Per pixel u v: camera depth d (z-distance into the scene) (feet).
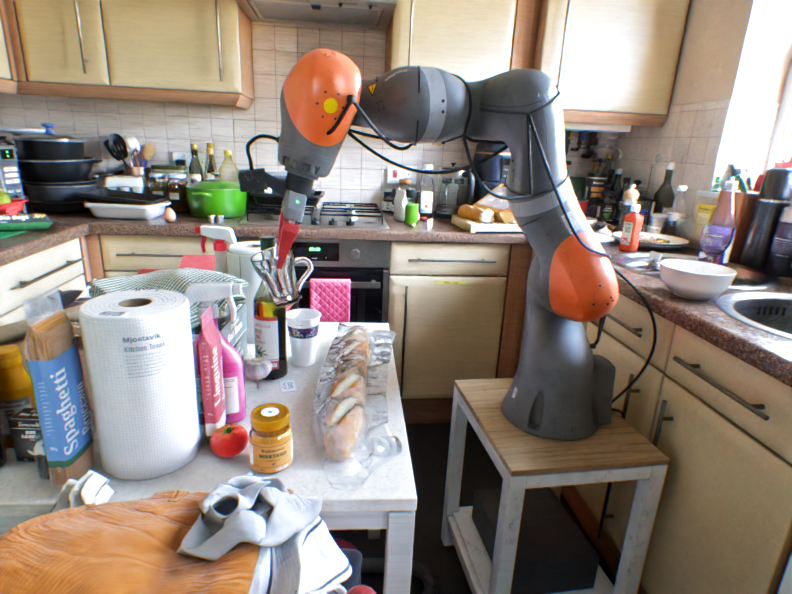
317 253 6.477
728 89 5.983
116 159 7.418
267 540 1.768
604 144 7.905
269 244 3.291
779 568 3.027
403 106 2.916
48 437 2.302
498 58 6.791
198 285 2.737
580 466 3.569
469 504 5.953
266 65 7.438
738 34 5.843
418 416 7.576
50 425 2.291
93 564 1.598
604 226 7.101
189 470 2.550
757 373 3.136
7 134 7.360
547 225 3.471
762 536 3.084
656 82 6.852
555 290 3.597
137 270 6.336
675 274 3.895
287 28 7.319
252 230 6.215
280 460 2.537
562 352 3.830
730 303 3.883
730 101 5.911
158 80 6.445
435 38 6.634
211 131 7.641
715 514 3.466
